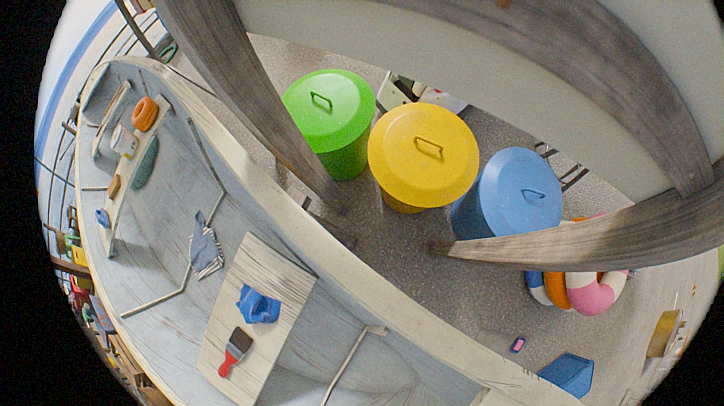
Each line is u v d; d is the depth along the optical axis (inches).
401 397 14.38
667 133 2.22
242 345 10.90
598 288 22.36
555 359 29.60
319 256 10.83
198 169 28.68
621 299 34.11
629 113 2.91
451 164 29.91
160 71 18.88
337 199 37.50
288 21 6.83
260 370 10.34
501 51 4.67
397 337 11.87
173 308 14.82
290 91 34.49
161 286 16.43
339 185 50.35
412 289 41.31
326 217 47.06
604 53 2.48
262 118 12.49
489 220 27.79
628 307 31.52
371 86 62.95
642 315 26.76
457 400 11.28
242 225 25.40
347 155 36.68
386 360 17.80
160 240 22.25
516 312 38.18
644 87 2.20
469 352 7.92
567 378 19.28
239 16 7.39
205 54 6.65
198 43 6.01
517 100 5.70
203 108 15.82
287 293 14.30
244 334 11.58
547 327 35.20
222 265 22.21
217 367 9.14
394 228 46.90
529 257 12.62
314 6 5.81
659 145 2.62
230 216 25.84
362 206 48.61
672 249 2.28
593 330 31.44
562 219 48.29
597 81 3.03
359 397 14.33
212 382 7.73
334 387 15.46
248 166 13.38
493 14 3.32
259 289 14.10
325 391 14.44
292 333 19.20
